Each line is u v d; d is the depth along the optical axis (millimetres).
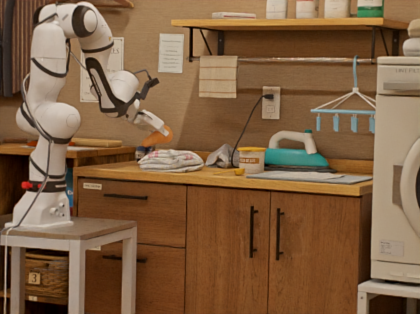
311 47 3976
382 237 3374
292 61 3749
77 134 4458
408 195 3280
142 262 3728
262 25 3734
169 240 3724
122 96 3769
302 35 3990
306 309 3508
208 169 3897
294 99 4017
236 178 3575
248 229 3587
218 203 3632
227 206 3617
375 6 3590
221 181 3599
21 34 4447
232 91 3850
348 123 3927
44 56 3426
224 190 3619
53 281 4071
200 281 3678
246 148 3801
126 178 3766
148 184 3751
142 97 3949
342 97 3649
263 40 4061
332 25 3643
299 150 3876
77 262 3262
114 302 3837
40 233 3305
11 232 3343
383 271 3380
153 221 3749
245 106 4108
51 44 3429
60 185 3472
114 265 3830
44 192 3440
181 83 4228
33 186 3440
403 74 3311
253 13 4074
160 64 4264
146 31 4287
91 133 4427
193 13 4189
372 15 3595
